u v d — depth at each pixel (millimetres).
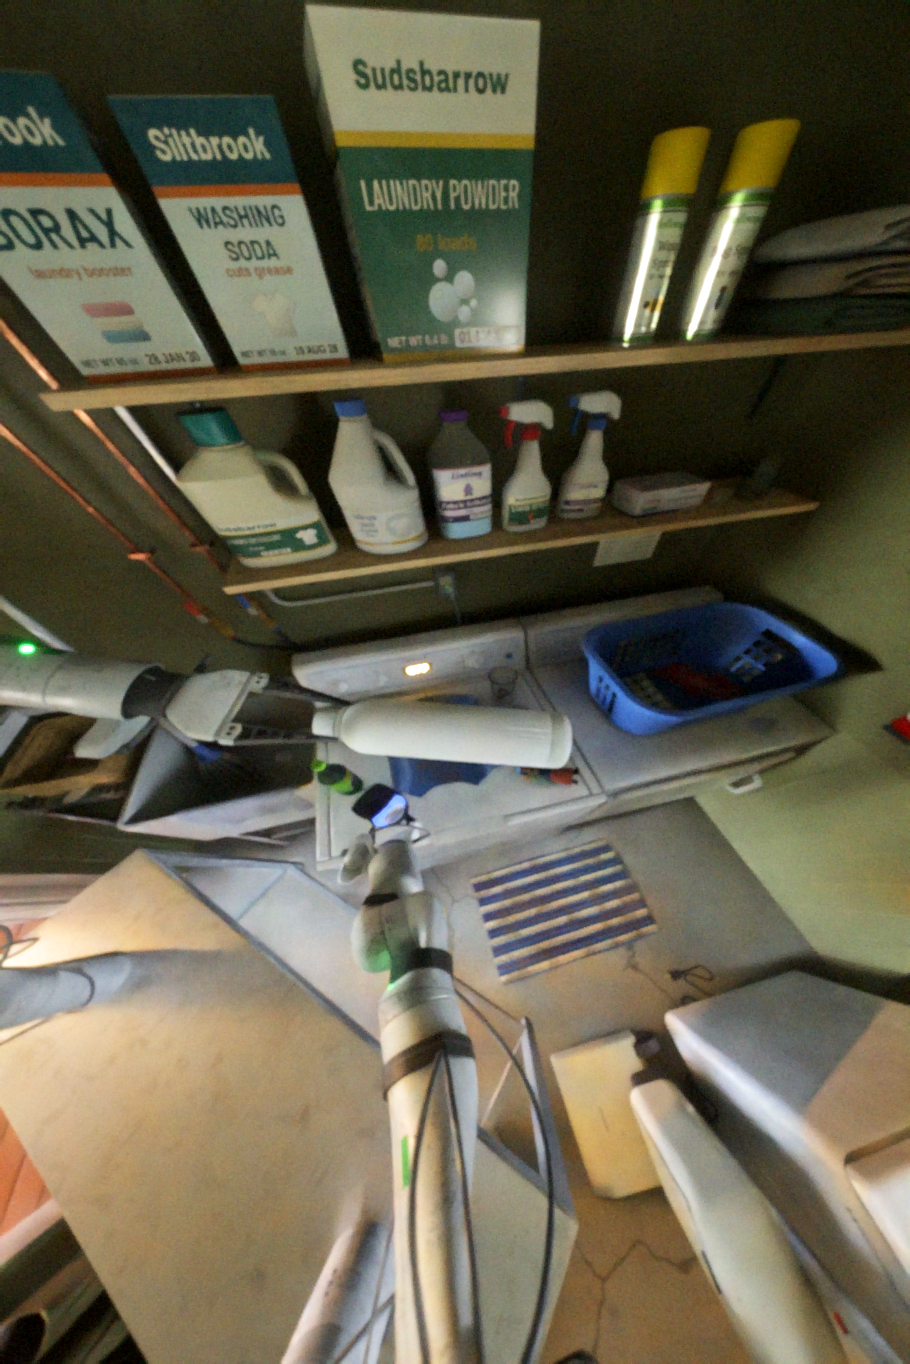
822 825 1095
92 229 357
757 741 947
